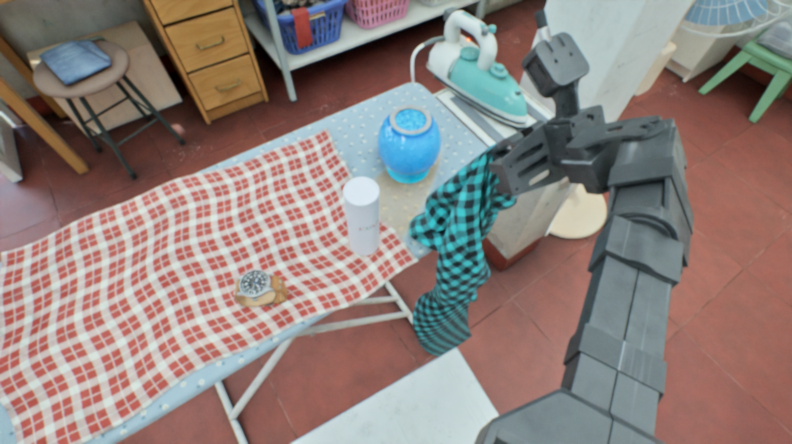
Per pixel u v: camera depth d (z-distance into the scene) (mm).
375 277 651
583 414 185
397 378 1383
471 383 579
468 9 2660
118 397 542
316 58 2011
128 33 1838
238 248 672
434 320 959
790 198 1881
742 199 1868
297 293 632
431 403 562
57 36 1802
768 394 1399
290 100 2105
